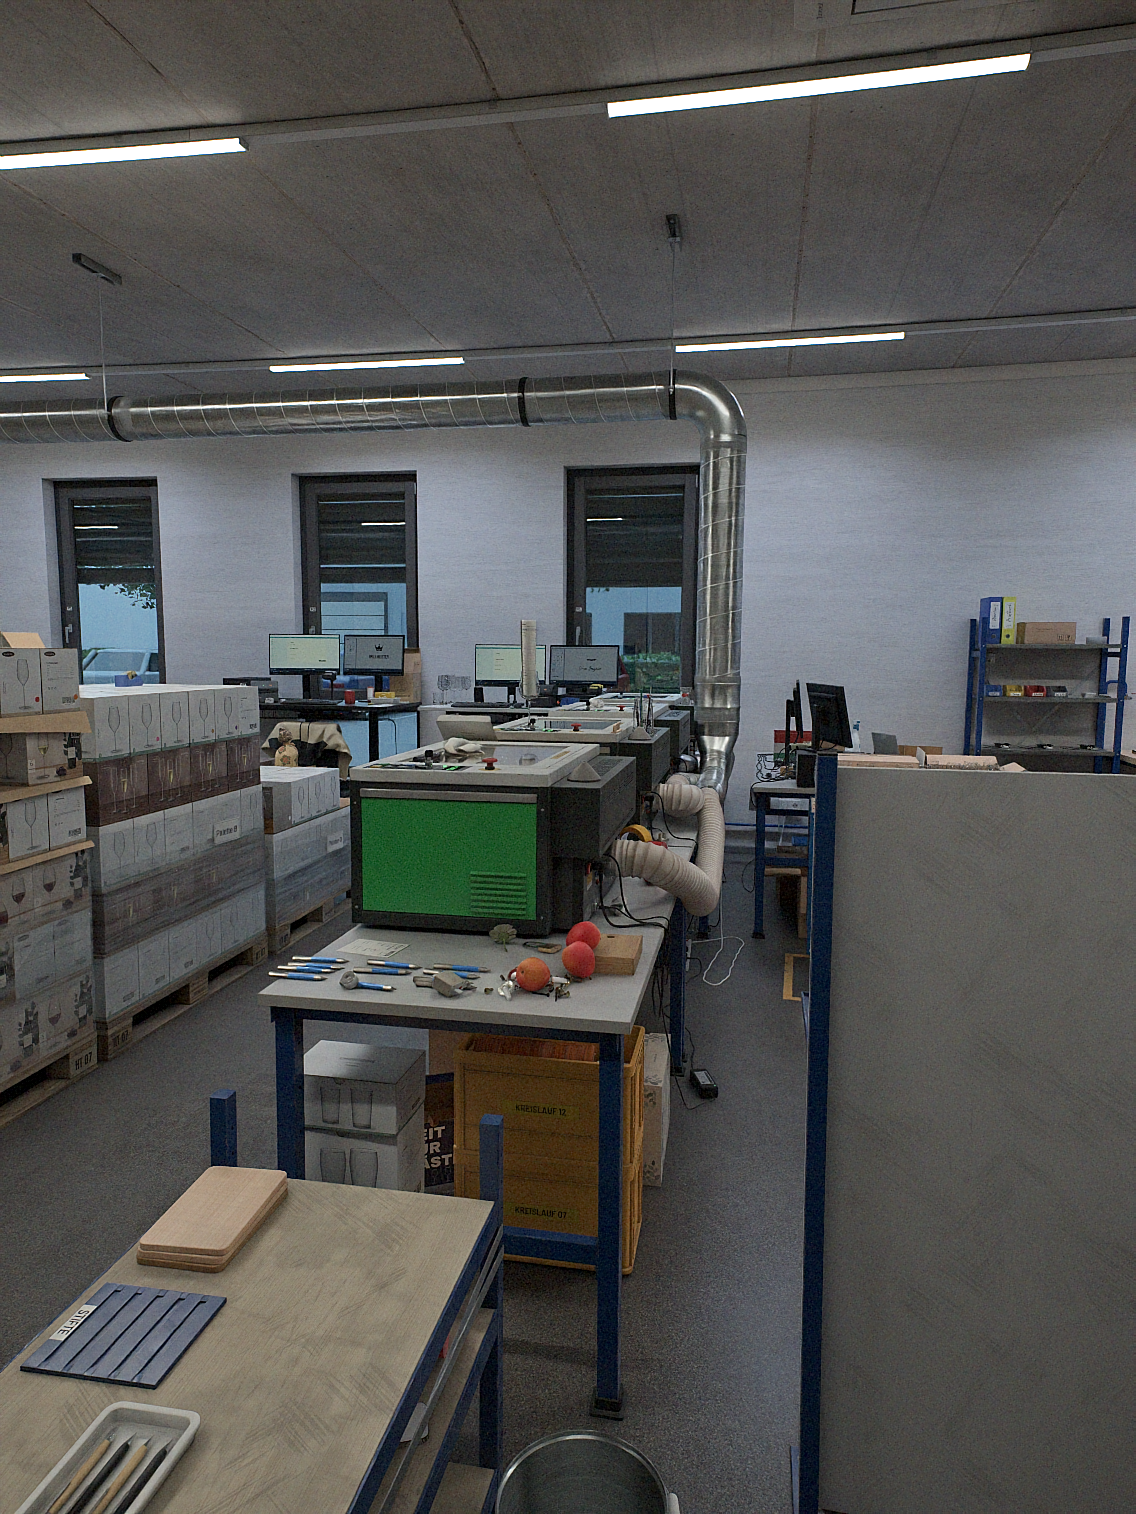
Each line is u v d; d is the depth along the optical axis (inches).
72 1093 136.41
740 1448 77.12
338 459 307.07
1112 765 258.89
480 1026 79.44
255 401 200.60
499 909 96.62
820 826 58.73
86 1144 122.66
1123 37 124.42
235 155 156.63
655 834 151.30
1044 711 274.79
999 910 58.38
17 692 126.70
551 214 175.71
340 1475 46.30
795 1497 72.59
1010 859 57.97
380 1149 85.70
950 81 135.77
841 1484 63.89
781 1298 94.31
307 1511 44.48
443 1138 109.44
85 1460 47.14
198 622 321.97
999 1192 60.07
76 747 137.59
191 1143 122.67
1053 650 272.76
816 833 58.82
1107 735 272.35
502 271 201.69
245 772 182.85
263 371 276.81
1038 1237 59.91
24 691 127.86
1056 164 158.78
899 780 58.72
